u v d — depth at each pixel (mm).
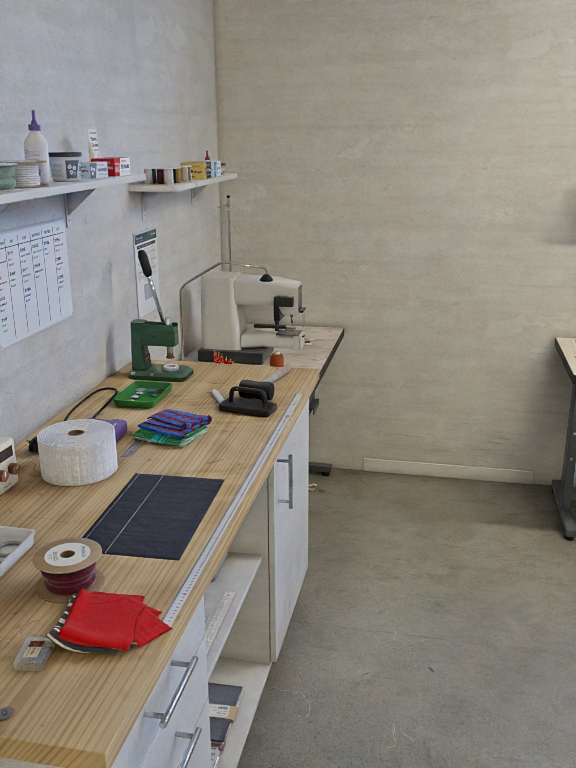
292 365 3145
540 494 3700
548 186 3372
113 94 2471
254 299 3126
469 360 3682
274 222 3664
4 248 1905
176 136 3057
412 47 3309
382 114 3417
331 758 2153
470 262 3539
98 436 1796
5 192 1591
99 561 1461
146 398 2338
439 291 3609
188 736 1404
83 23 2246
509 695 2388
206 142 3435
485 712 2320
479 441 3798
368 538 3309
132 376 2523
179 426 2018
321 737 2228
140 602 1317
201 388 2435
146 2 2688
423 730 2252
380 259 3618
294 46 3403
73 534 1559
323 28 3356
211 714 2124
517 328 3590
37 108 2026
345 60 3379
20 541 1524
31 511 1654
